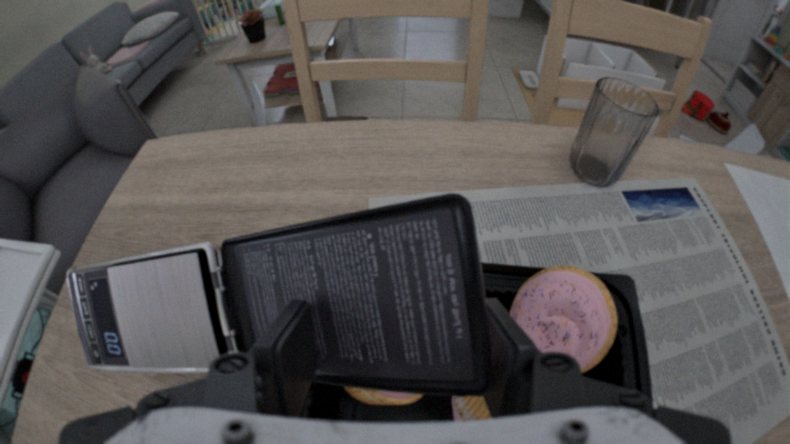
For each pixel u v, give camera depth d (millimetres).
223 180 338
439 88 1719
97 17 1618
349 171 330
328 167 335
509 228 276
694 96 1485
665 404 170
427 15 536
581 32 482
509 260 258
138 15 1978
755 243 236
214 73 2139
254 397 60
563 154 328
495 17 2436
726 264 228
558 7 455
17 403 305
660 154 324
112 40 1790
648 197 286
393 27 2327
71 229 699
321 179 326
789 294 192
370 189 313
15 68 1164
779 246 227
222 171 347
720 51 2154
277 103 1498
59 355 216
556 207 286
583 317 132
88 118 740
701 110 1466
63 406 186
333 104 1499
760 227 246
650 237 257
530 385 71
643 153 326
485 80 1759
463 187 307
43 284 275
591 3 437
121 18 1838
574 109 1565
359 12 546
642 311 217
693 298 215
